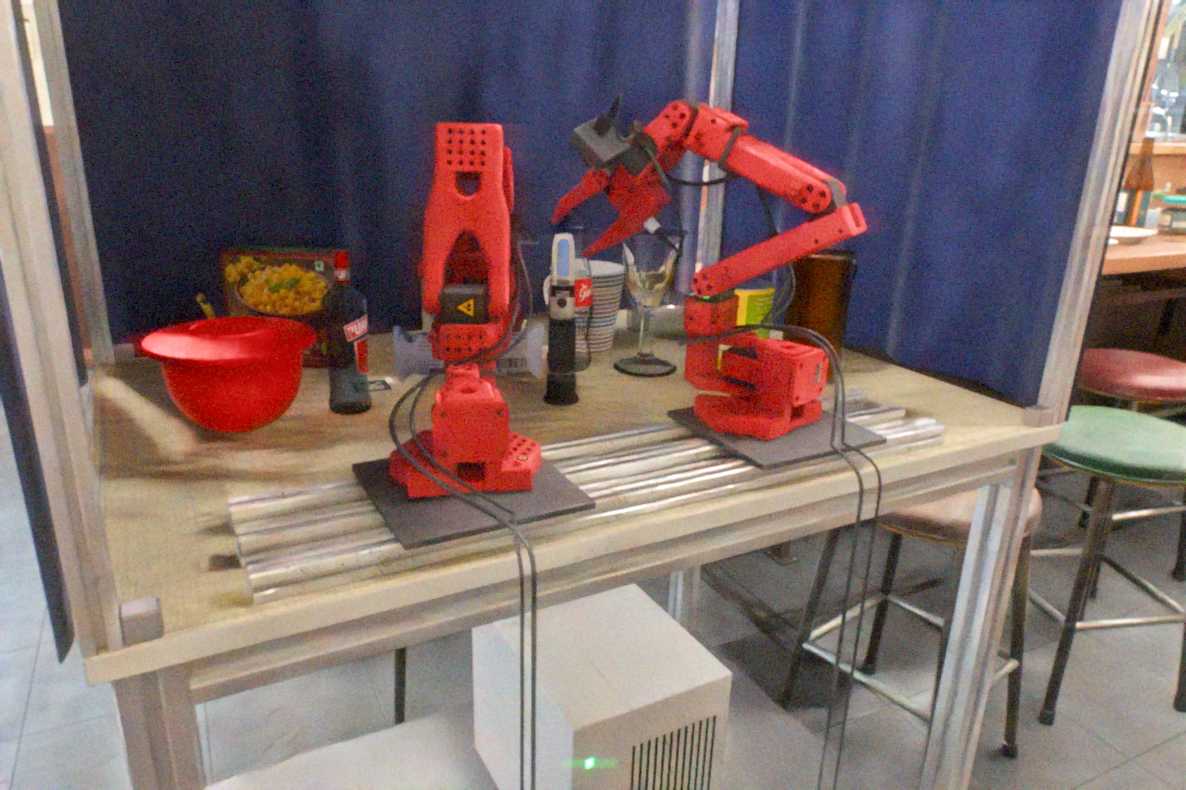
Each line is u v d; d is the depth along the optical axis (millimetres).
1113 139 741
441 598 551
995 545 871
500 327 629
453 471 574
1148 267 1922
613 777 913
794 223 1148
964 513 1242
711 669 963
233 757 1462
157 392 845
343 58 971
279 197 1002
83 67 860
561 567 592
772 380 701
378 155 1043
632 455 673
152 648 457
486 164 619
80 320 3477
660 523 612
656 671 957
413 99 1036
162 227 945
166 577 519
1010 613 1965
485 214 619
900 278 1027
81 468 414
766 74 1187
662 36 1172
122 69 881
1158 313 3168
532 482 605
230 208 976
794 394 686
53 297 386
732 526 664
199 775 505
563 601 603
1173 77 5190
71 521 419
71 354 401
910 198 1005
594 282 981
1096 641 1868
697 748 967
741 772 1155
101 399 820
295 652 519
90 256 886
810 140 1105
